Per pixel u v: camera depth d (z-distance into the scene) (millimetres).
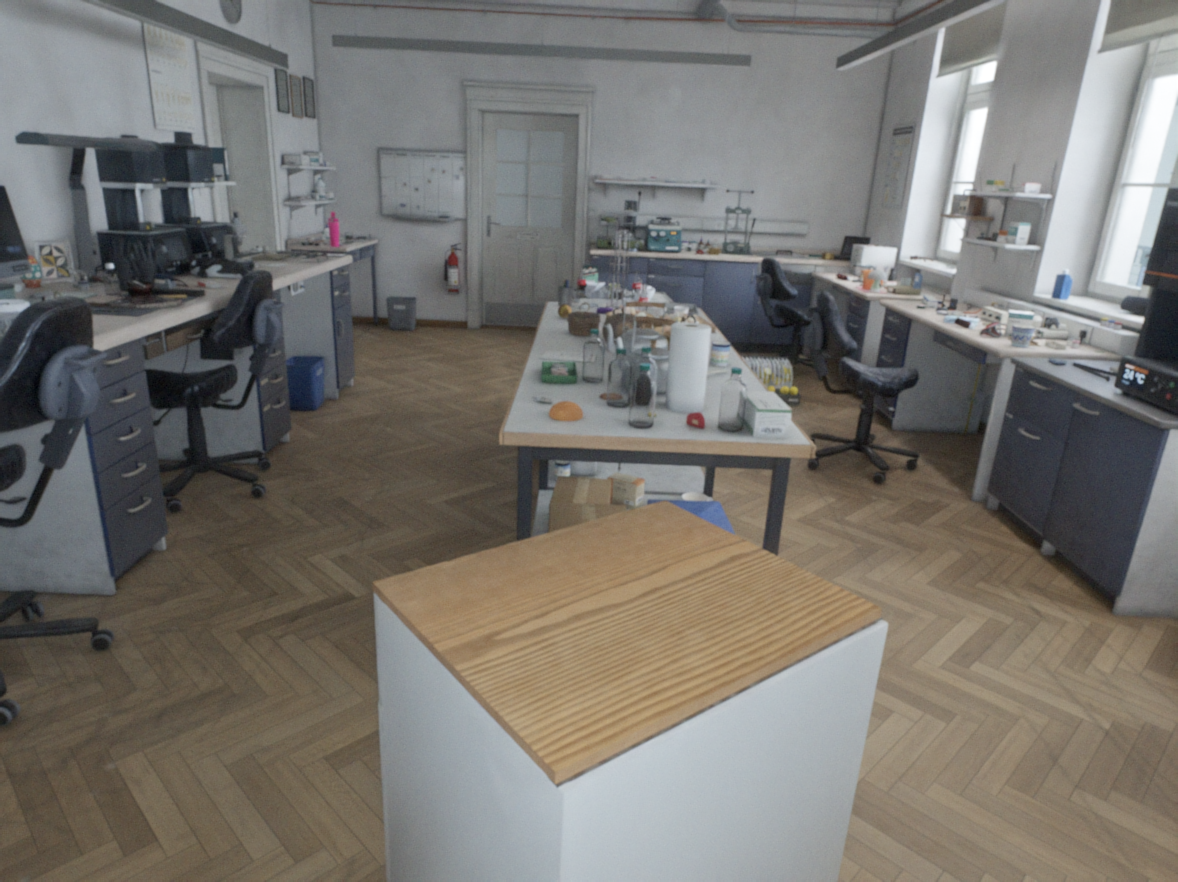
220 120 6237
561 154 7751
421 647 1344
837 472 4458
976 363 5131
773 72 7295
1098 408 3176
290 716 2284
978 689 2558
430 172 7584
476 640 1319
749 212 7364
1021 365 3701
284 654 2571
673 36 7201
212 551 3225
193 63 5110
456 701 1261
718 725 1212
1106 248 4601
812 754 1437
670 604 1460
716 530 1780
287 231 6828
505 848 1203
